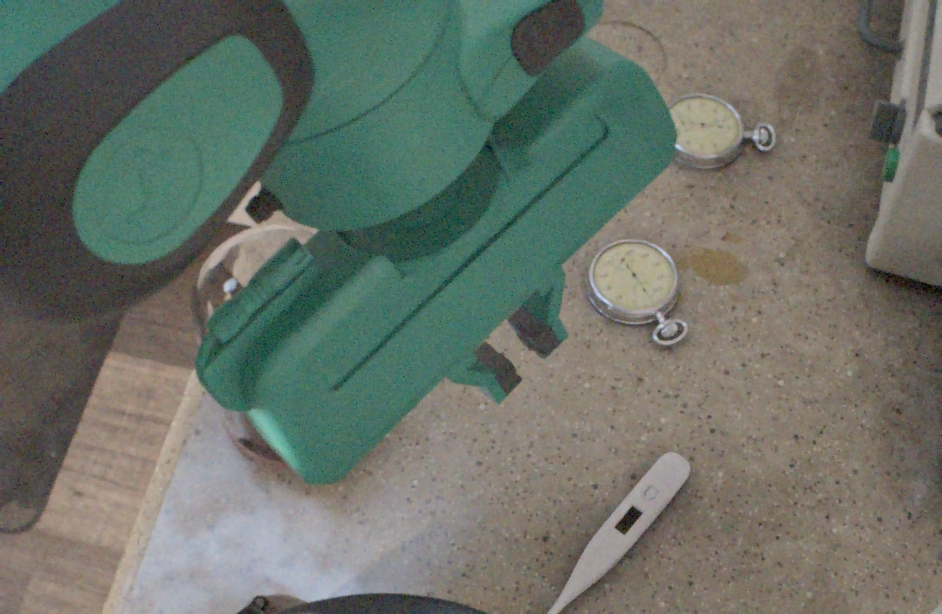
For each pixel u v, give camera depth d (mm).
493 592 724
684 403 771
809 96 857
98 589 1650
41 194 340
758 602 732
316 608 482
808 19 882
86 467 1706
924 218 748
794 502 754
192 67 351
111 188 353
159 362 1766
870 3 831
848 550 747
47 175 338
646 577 733
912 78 778
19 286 360
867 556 746
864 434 772
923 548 750
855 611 735
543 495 745
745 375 780
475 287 539
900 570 745
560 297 588
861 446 770
